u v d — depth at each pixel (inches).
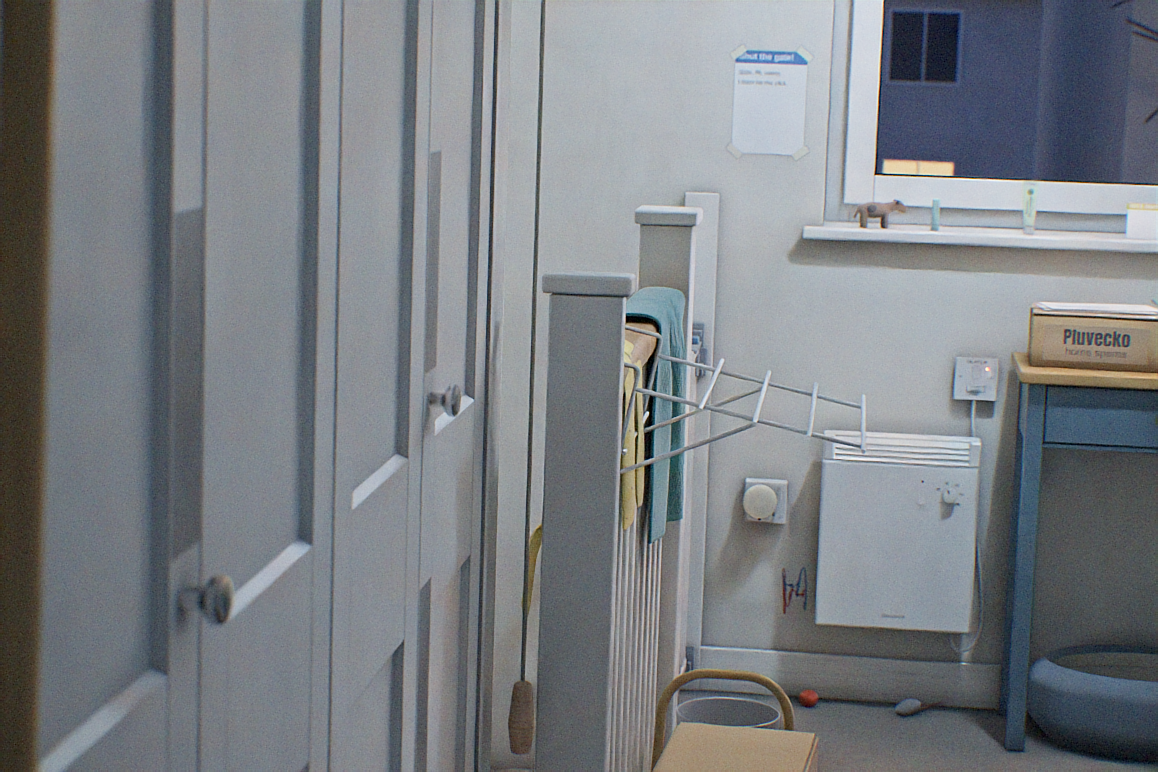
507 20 109.53
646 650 151.03
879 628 192.62
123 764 55.68
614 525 113.61
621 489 121.38
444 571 99.68
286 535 72.64
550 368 112.84
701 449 195.58
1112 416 179.87
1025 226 196.82
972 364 191.89
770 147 192.15
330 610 77.54
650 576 151.18
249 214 66.30
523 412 197.78
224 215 62.12
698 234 193.13
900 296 192.62
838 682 197.16
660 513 141.87
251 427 67.70
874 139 196.64
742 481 196.34
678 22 191.71
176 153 57.47
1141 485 192.38
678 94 192.52
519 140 194.63
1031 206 190.44
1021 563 182.28
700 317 194.06
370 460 84.95
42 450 41.99
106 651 55.26
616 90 193.09
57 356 50.82
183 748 60.74
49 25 40.80
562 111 193.87
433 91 91.51
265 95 67.42
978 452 189.48
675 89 192.49
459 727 107.59
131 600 57.02
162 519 58.45
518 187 195.18
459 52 99.39
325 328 74.73
